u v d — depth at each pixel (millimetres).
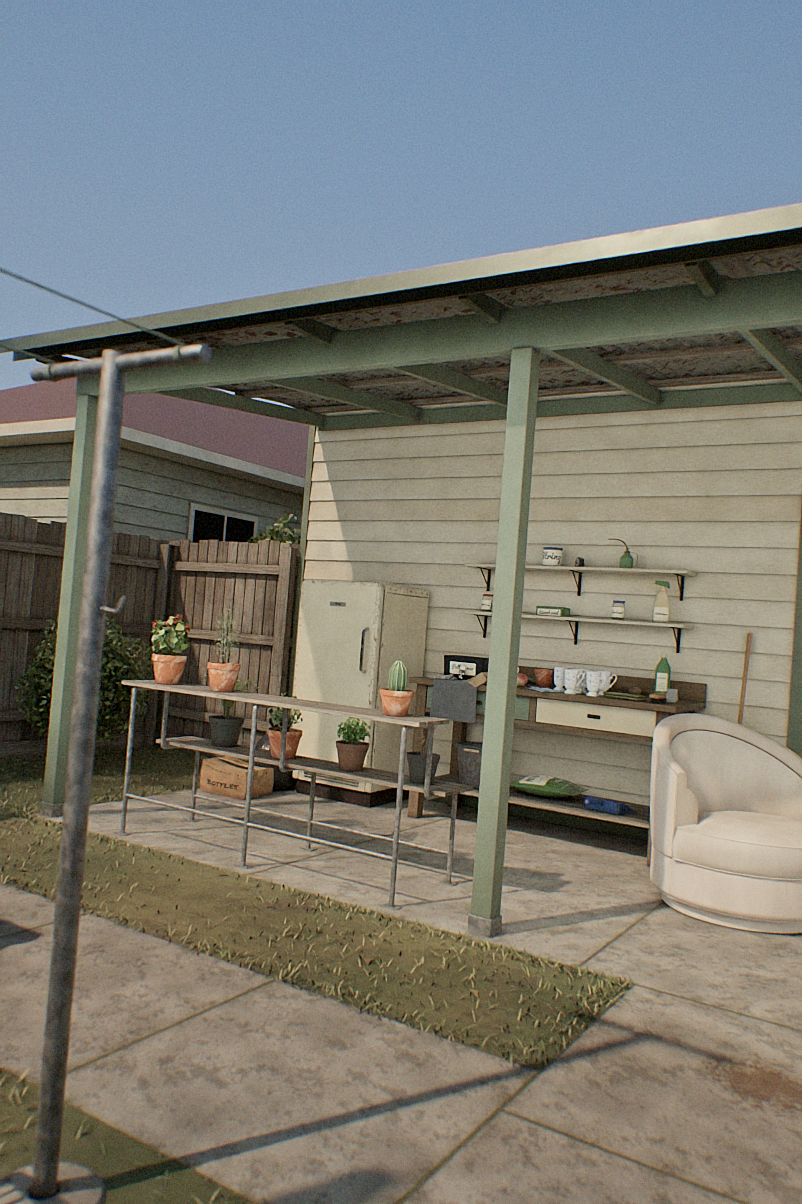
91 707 1780
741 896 3770
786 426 5142
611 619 5615
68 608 4925
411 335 3876
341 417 6773
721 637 5254
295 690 6025
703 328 3220
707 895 3838
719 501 5314
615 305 3399
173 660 4624
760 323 3121
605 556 5655
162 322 4072
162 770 6538
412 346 3870
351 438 6747
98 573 1783
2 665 6445
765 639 5127
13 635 6507
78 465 4959
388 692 3892
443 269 3307
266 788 5903
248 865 4219
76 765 1770
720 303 3194
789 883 3749
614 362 4760
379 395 6246
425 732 5592
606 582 5640
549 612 5638
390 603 5830
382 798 5899
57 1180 1805
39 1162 1748
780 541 5114
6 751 6478
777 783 4347
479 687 5341
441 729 6190
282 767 4405
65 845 1767
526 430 3550
